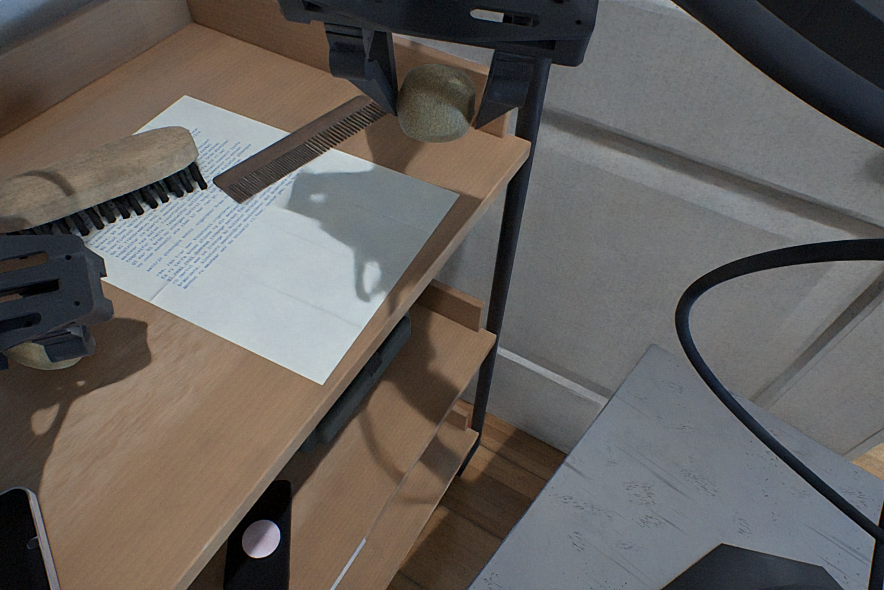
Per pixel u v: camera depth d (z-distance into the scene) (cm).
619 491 55.4
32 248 29.5
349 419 74.0
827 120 52.8
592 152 69.0
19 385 39.2
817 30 14.7
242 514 35.7
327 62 59.8
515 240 67.1
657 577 51.0
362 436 72.7
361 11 26.9
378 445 72.0
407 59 54.3
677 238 71.0
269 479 36.9
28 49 52.7
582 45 27.4
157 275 44.8
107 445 36.9
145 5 60.4
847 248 19.1
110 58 59.6
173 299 43.5
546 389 110.9
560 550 52.2
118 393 39.0
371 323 42.7
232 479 35.8
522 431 129.4
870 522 35.6
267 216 48.7
